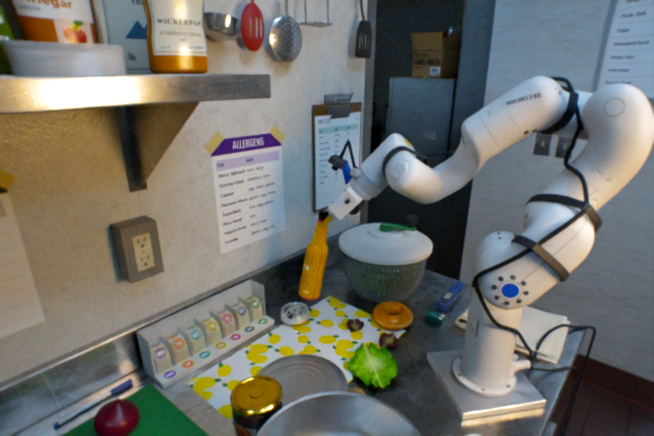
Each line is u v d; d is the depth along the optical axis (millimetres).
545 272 610
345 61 1177
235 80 566
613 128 576
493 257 653
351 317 1054
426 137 2441
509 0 1846
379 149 842
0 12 498
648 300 1808
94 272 768
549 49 1799
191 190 888
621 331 1917
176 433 696
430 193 816
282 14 963
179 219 883
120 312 829
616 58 1642
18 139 624
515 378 815
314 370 859
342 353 920
